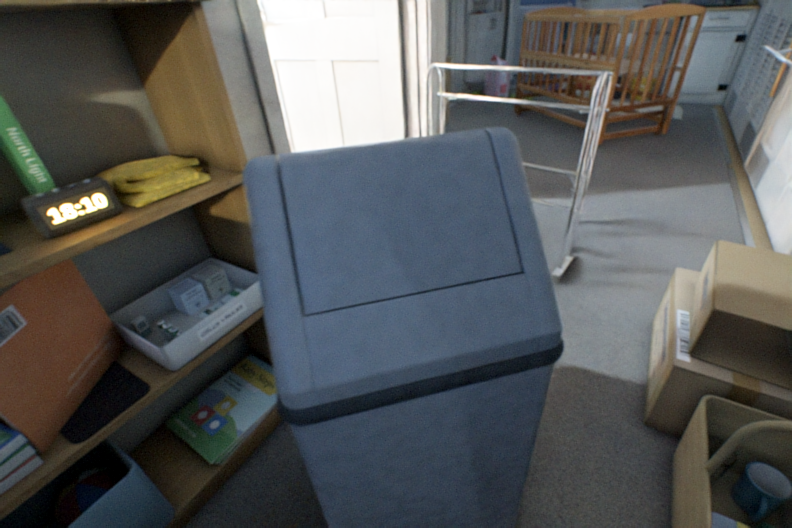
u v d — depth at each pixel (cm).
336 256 43.0
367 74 193.8
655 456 97.7
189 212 95.5
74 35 68.8
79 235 58.5
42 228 56.4
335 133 221.4
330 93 208.9
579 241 184.4
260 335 114.1
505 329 44.8
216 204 89.1
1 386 57.6
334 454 47.8
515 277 45.9
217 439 97.1
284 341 40.9
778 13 273.5
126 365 78.9
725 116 347.3
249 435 99.7
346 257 43.1
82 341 72.3
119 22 73.3
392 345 42.5
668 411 98.6
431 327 43.5
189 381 107.8
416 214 45.1
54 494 83.4
